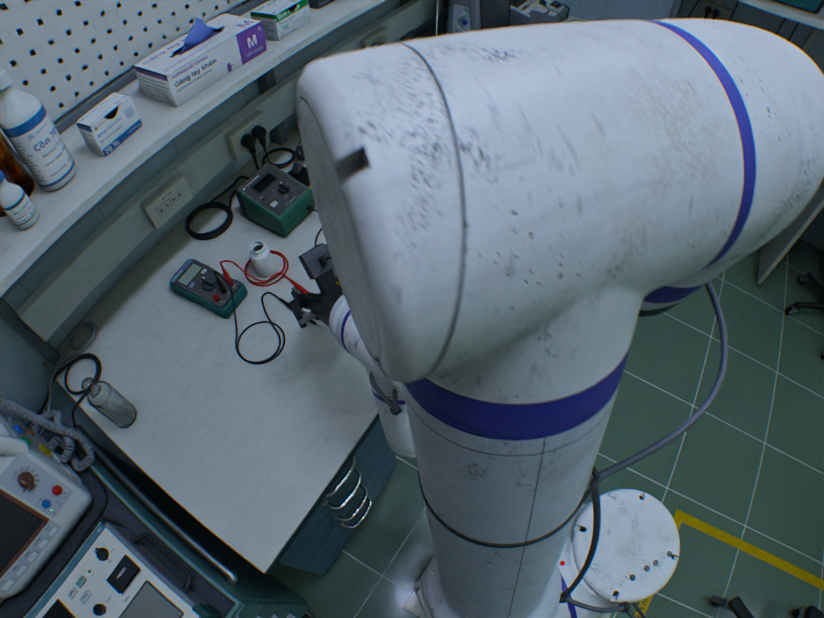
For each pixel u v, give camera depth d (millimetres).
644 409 1865
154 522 871
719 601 1357
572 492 257
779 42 163
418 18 1607
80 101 763
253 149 1168
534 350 167
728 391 1898
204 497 817
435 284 126
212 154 1111
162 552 757
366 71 127
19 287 839
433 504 296
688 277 258
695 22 167
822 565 1446
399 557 1560
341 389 948
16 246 584
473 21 1499
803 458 1699
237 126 1136
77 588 679
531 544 285
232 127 1126
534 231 130
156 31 834
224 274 1005
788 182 162
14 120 532
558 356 170
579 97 130
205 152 1087
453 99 124
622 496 590
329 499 1071
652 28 156
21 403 938
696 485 1673
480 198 123
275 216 1111
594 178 131
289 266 1119
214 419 905
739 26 167
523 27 154
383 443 1294
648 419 1839
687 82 141
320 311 755
